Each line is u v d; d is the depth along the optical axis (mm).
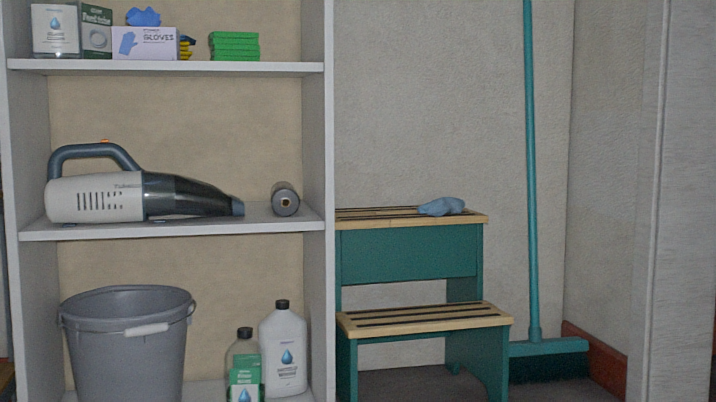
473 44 1820
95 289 1631
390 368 1899
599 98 1768
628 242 1664
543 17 1851
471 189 1872
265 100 1717
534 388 1765
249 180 1734
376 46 1768
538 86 1874
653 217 1551
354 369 1475
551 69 1875
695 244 1576
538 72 1869
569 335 1920
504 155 1879
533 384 1790
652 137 1541
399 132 1810
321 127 1449
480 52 1827
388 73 1783
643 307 1591
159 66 1332
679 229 1562
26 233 1322
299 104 1735
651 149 1546
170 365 1500
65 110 1624
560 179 1923
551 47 1867
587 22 1813
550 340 1795
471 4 1805
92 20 1444
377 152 1805
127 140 1661
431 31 1792
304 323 1675
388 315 1557
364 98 1779
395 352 1888
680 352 1605
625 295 1682
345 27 1745
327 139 1409
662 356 1596
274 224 1419
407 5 1771
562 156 1916
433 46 1799
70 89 1620
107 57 1499
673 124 1524
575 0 1868
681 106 1522
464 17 1806
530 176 1776
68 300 1557
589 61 1809
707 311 1606
